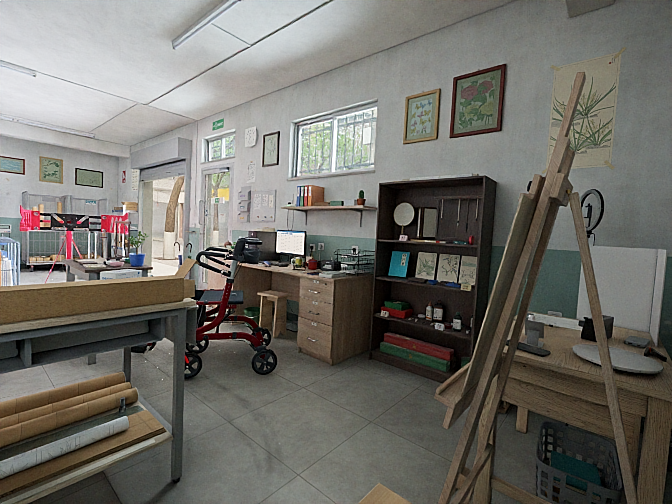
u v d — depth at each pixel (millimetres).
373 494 361
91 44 3339
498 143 2513
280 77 3854
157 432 1410
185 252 5805
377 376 2608
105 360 2640
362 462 1616
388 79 3141
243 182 4725
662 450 979
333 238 3612
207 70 3764
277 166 4227
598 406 1115
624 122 2039
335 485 1460
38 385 2191
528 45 2376
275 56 3391
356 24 2804
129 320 1236
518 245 866
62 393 1564
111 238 8245
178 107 5015
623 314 1690
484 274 2452
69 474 1160
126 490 1372
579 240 836
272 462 1584
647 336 1549
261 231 3797
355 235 3416
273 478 1482
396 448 1736
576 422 1155
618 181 2061
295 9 2653
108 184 8170
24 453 1152
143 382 2310
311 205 3539
